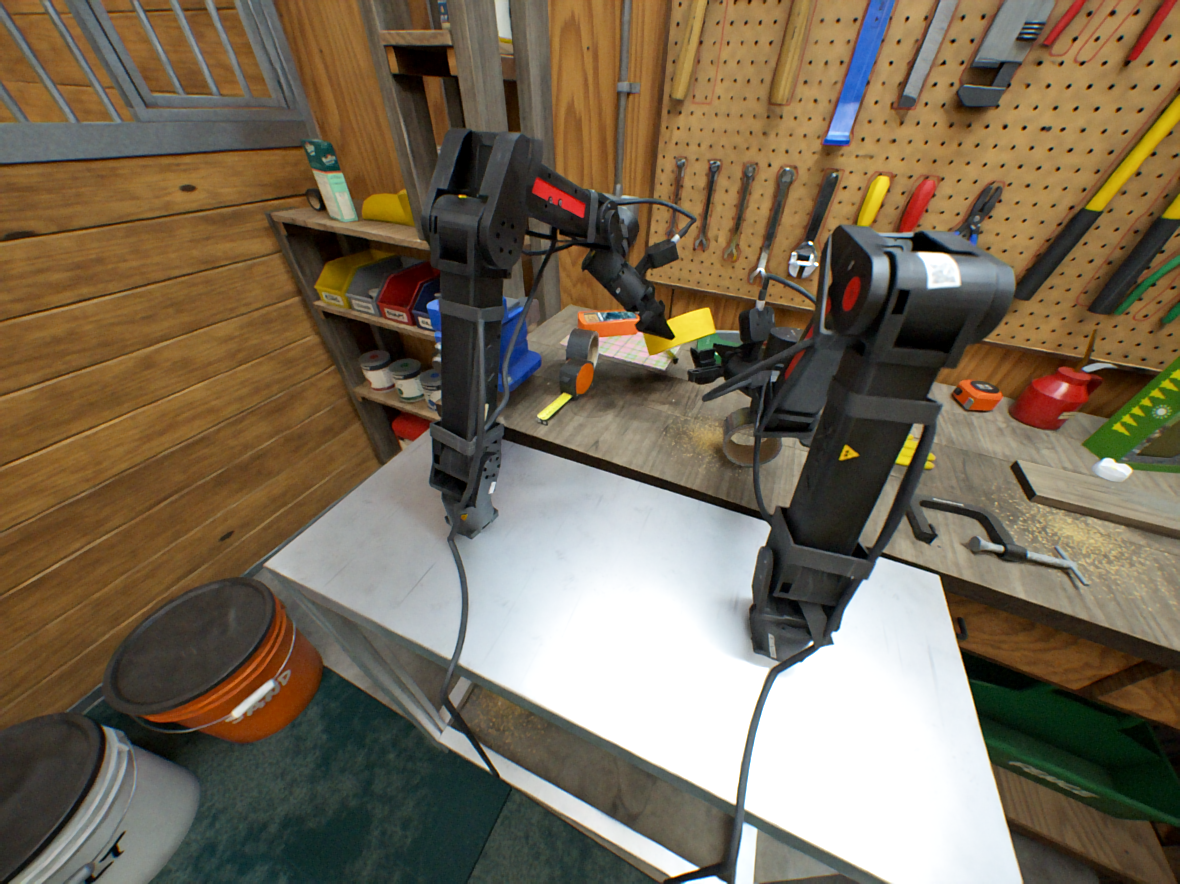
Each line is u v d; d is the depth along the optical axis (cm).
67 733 81.4
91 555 106.6
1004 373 88.3
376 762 107.5
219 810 99.7
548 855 95.4
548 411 78.0
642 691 41.0
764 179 83.5
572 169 100.3
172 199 101.1
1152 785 87.7
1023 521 62.1
